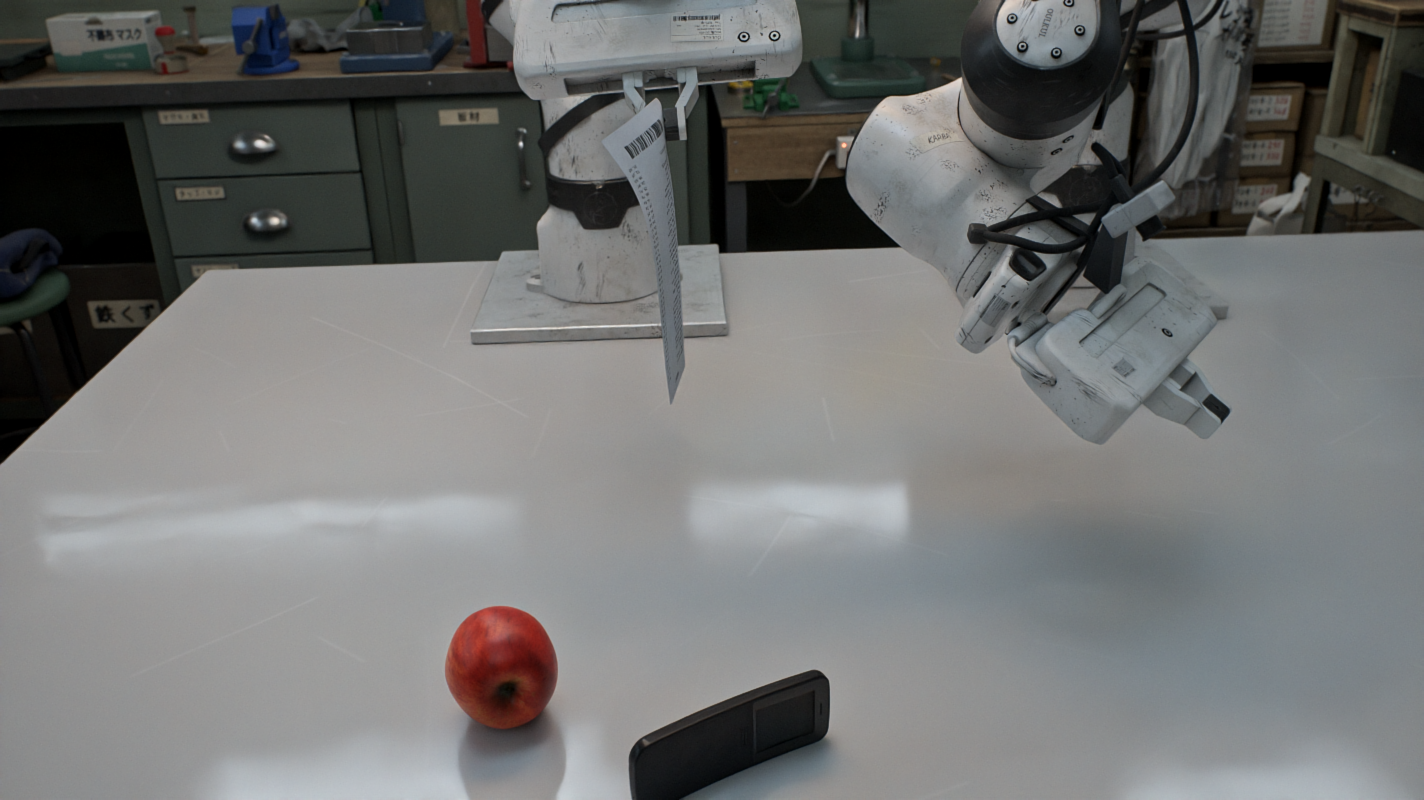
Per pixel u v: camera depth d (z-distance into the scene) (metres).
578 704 0.787
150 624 0.881
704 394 1.218
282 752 0.753
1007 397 1.193
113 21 2.336
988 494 1.021
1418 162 1.876
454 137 2.335
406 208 2.402
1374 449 1.076
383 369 1.296
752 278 1.531
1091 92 0.775
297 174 2.360
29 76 2.341
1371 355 1.264
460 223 2.406
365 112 2.321
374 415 1.193
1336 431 1.110
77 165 2.876
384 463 1.100
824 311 1.420
